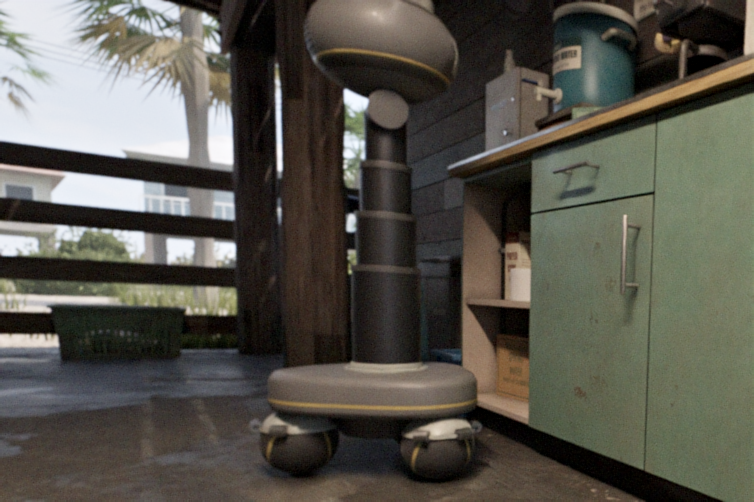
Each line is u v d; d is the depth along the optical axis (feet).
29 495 4.424
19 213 12.006
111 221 12.840
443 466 5.043
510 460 5.957
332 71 4.934
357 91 5.110
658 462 4.500
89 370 10.432
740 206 3.789
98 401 7.872
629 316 4.706
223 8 12.728
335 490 4.840
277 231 14.046
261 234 13.681
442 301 8.998
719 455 4.011
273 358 13.331
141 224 13.138
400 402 4.858
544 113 9.417
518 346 7.177
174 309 12.562
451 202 12.566
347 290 9.318
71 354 11.755
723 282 3.925
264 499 4.564
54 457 5.372
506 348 7.366
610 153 4.817
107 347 12.066
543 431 5.813
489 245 7.483
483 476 5.393
